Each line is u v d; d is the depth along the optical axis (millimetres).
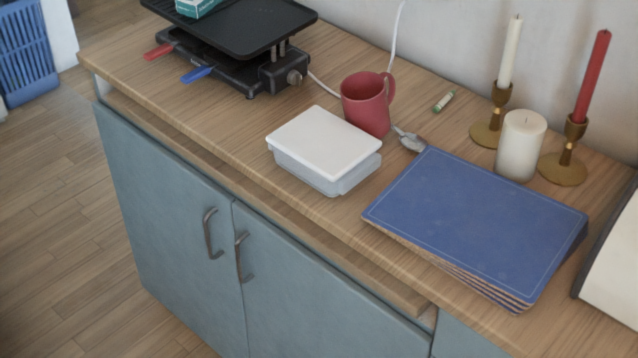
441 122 1298
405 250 1066
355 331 1242
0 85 2640
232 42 1292
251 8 1385
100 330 1977
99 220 2294
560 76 1235
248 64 1361
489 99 1374
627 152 1219
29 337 1959
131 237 1843
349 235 1090
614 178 1186
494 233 1059
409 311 1116
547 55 1231
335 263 1210
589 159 1222
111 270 2138
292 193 1157
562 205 1104
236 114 1314
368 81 1246
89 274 2126
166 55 1462
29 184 2419
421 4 1371
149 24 1554
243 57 1250
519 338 949
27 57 2947
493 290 989
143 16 3263
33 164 2496
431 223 1074
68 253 2188
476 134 1259
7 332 1971
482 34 1306
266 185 1189
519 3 1217
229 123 1294
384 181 1179
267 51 1387
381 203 1106
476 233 1059
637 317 939
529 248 1037
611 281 947
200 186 1384
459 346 1039
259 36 1307
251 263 1402
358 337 1246
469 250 1034
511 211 1094
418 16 1392
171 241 1652
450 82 1393
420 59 1447
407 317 1137
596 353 932
